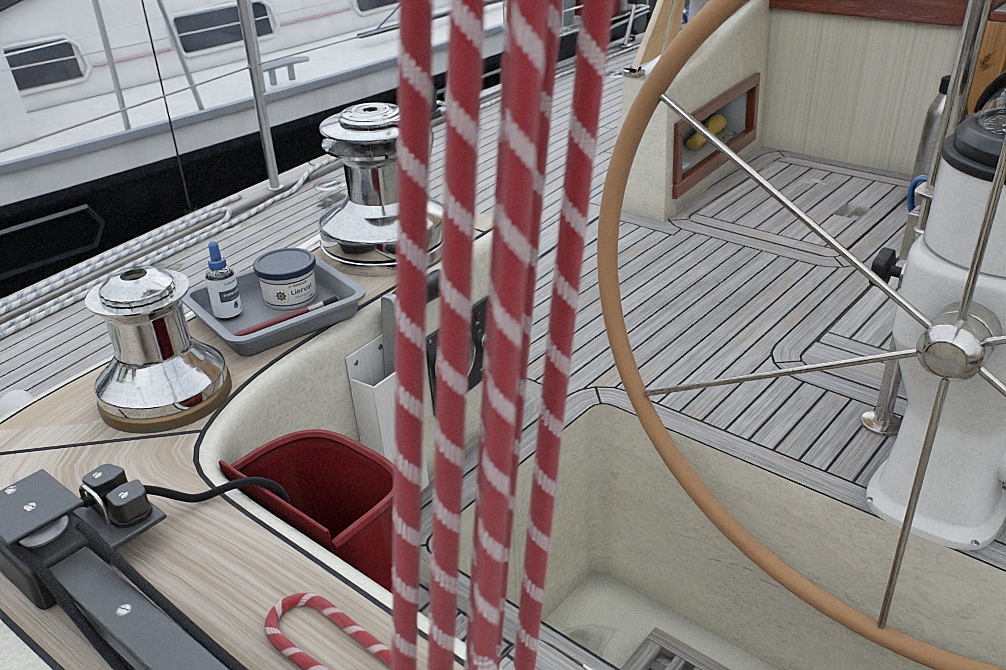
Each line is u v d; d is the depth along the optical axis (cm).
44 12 359.6
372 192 118.0
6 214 312.4
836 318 166.8
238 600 71.2
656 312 171.0
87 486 74.6
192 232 209.2
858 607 129.8
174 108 364.8
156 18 358.7
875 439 135.6
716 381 120.4
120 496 74.2
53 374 159.3
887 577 124.3
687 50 102.1
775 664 145.8
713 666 143.3
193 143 353.3
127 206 346.7
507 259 25.8
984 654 119.4
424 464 120.7
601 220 120.2
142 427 90.3
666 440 130.7
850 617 121.7
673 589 154.4
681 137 201.2
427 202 27.8
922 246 105.0
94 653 67.3
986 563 113.7
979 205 95.9
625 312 171.4
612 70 322.4
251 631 68.5
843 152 234.8
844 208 212.5
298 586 72.2
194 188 365.2
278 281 109.2
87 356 164.1
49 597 70.6
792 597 137.3
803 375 151.0
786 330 163.7
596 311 172.1
